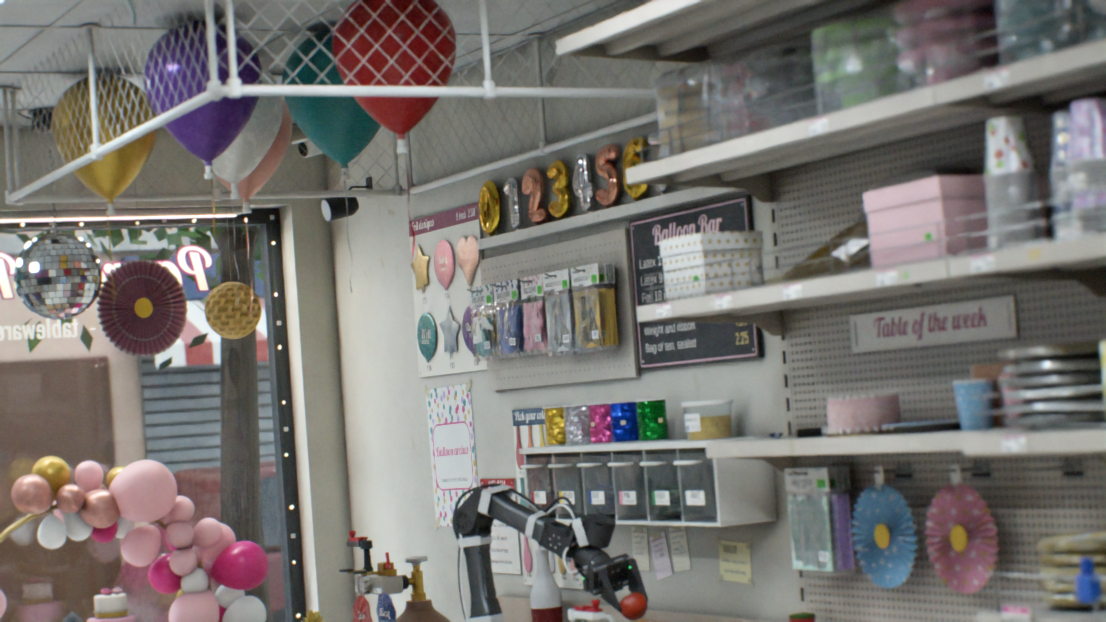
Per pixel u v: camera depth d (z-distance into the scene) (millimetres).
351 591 6753
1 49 5113
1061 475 3697
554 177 5398
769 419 4626
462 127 5921
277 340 6811
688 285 4202
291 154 6768
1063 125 3279
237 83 4120
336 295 6791
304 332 6744
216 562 6458
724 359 4751
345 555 6752
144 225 6633
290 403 6815
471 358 5913
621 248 5129
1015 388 3527
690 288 4196
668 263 4261
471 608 4961
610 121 5186
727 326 4734
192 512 6402
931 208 3501
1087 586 3157
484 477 5892
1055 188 3292
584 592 5407
